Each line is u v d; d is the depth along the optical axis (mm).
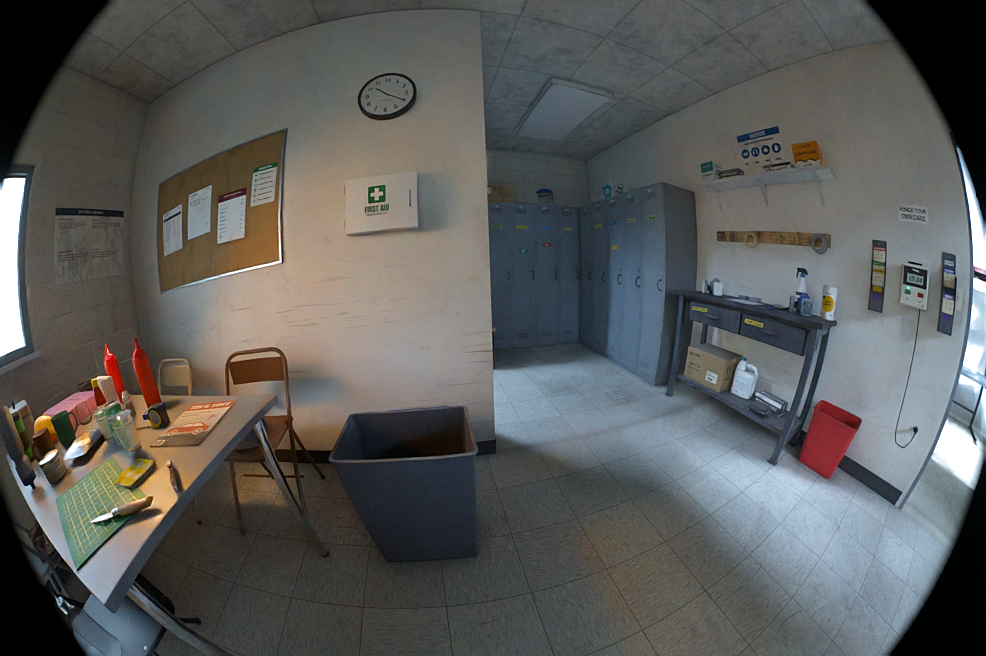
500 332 3548
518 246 3310
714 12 441
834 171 570
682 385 2243
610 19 822
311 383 1301
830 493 586
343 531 967
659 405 1959
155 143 620
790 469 902
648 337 2346
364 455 964
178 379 946
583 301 3551
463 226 1252
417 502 758
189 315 1035
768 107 832
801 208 924
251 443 824
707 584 558
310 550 822
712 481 1072
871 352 551
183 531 618
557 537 973
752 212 1357
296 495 1127
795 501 693
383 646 488
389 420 958
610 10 743
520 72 1566
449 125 1099
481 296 1354
